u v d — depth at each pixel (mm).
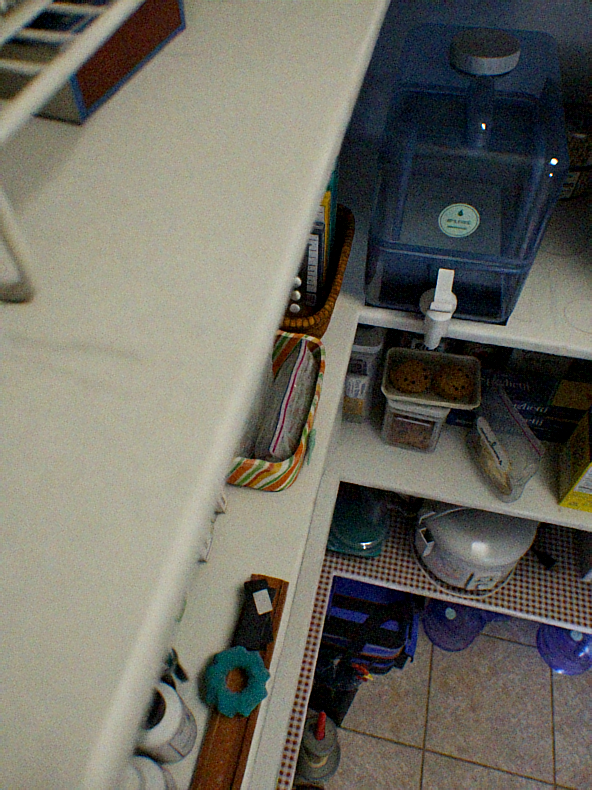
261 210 255
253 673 460
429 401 949
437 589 1338
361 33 361
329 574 1360
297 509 571
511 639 1753
